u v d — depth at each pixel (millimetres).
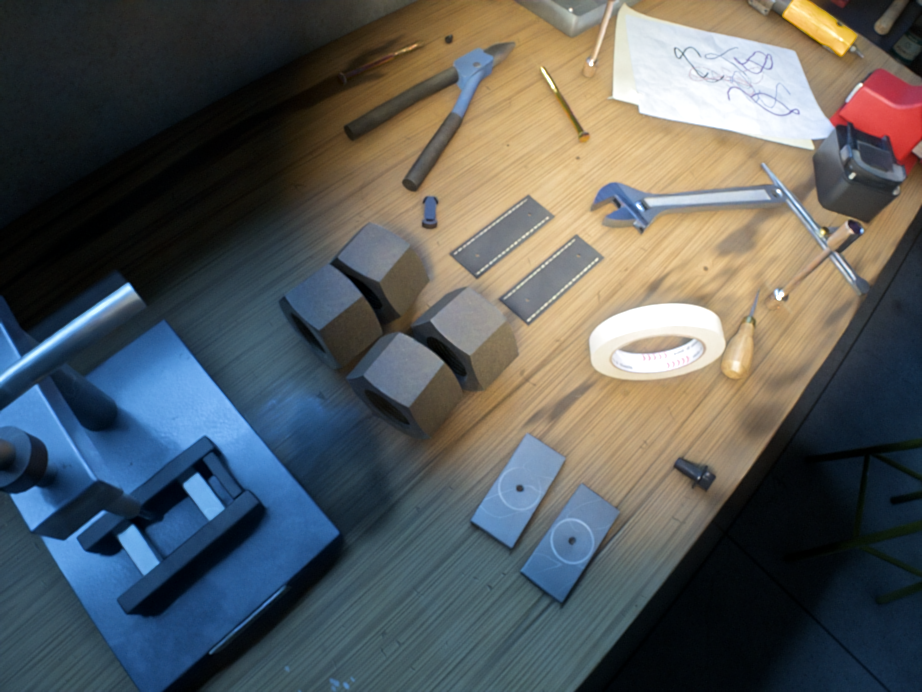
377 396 467
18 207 538
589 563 444
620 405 507
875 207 614
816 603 1267
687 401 514
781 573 1294
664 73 721
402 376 420
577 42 737
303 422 475
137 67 534
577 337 534
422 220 567
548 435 489
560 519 452
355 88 660
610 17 772
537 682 402
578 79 701
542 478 466
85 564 387
